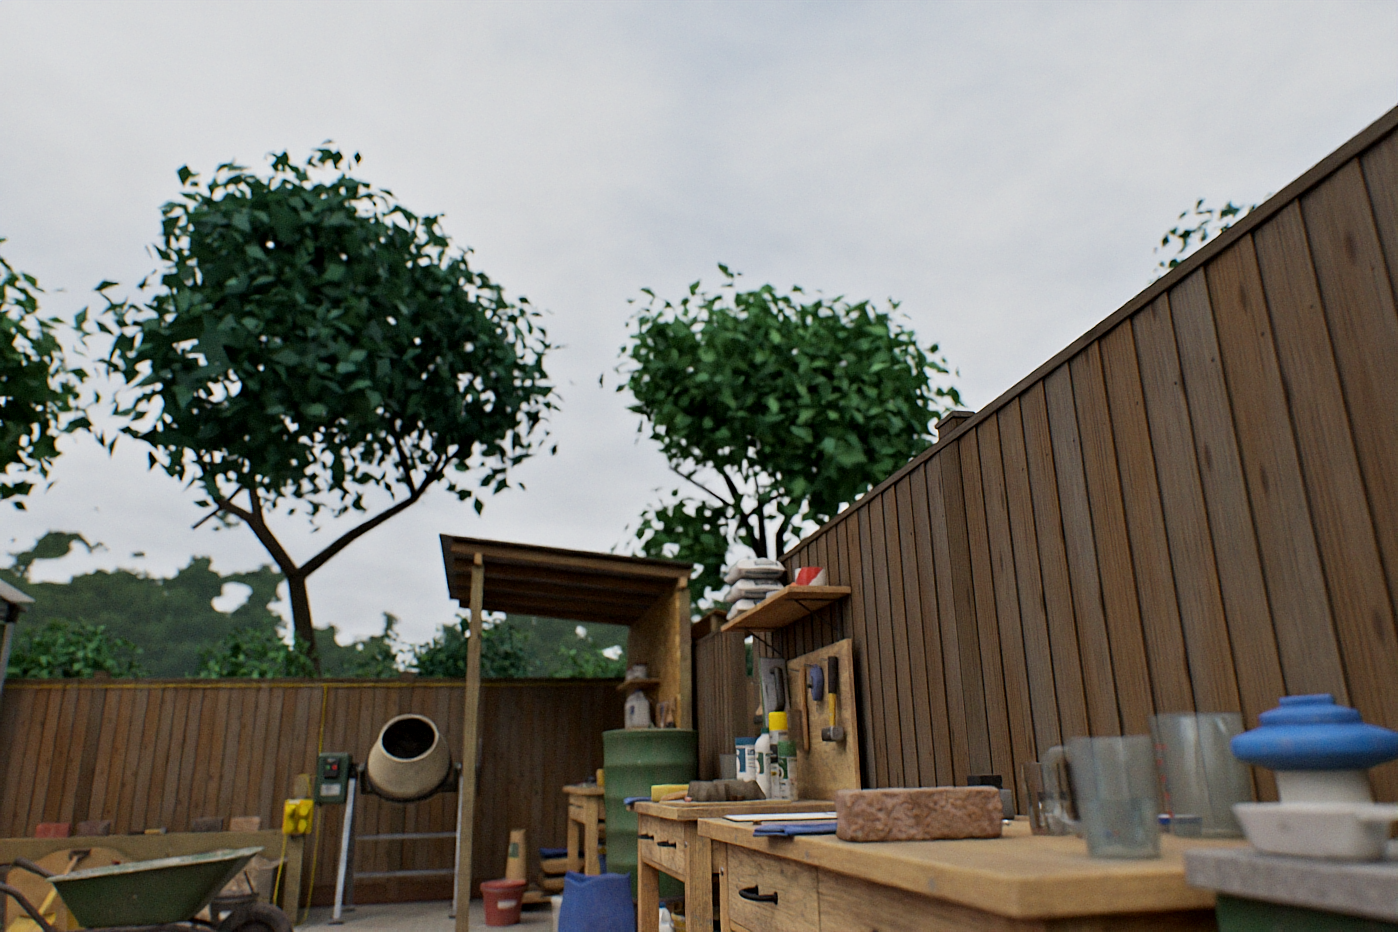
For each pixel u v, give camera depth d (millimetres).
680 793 3300
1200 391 1691
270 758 8098
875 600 3062
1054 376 2134
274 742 8138
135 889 4661
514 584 7601
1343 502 1396
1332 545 1414
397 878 8039
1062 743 2049
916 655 2756
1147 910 925
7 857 7281
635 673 7245
